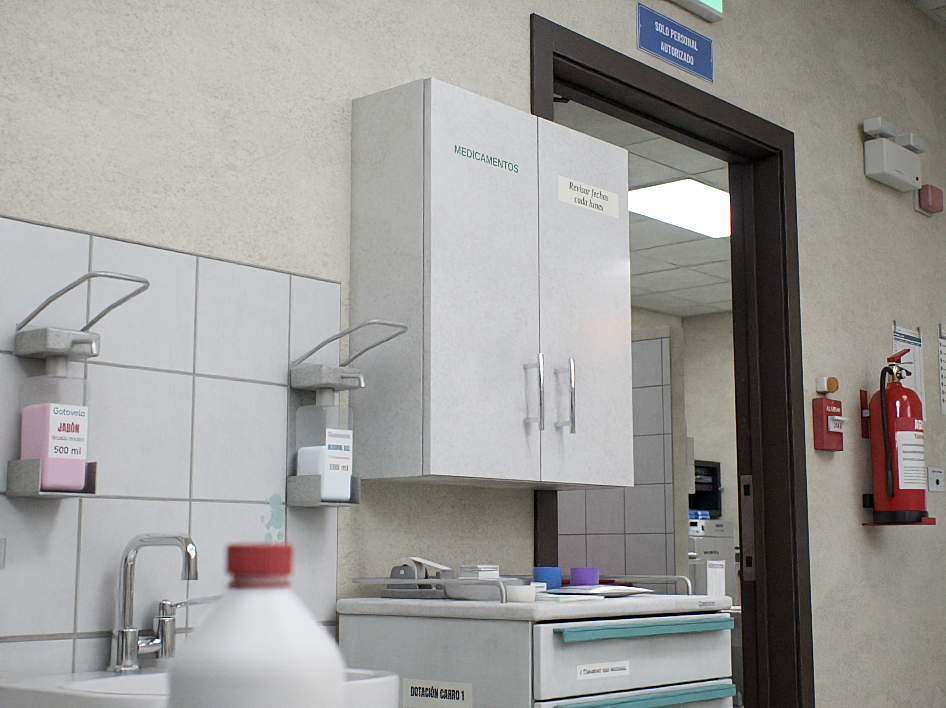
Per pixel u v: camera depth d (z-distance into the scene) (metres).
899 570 4.113
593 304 2.742
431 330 2.379
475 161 2.512
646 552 5.660
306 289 2.434
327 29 2.545
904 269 4.353
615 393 2.768
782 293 3.745
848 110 4.164
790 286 3.755
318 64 2.518
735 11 3.702
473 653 2.174
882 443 3.915
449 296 2.422
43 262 2.045
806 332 3.823
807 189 3.913
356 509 2.479
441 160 2.442
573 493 5.937
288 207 2.429
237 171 2.350
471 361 2.449
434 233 2.409
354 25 2.599
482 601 2.239
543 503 2.862
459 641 2.196
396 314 2.434
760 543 3.691
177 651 0.690
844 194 4.086
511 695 2.115
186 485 2.199
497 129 2.569
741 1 3.733
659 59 3.393
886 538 4.069
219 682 0.662
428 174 2.423
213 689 0.662
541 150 2.664
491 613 2.146
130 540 2.055
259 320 2.346
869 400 4.075
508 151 2.587
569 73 3.167
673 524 5.592
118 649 2.030
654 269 8.903
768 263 3.783
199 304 2.254
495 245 2.531
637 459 5.740
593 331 2.733
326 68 2.533
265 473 2.323
